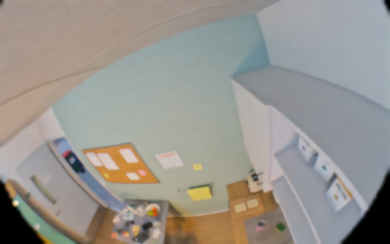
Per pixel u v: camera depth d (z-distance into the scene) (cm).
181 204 139.8
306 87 38.2
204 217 147.5
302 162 33.3
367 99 13.2
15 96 13.8
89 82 89.8
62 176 120.6
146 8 27.5
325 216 9.7
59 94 72.0
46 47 14.6
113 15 22.8
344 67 23.1
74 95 93.7
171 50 83.1
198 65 85.8
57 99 87.2
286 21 48.5
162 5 29.4
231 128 99.5
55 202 70.9
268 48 78.2
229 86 89.6
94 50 38.0
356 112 14.6
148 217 105.7
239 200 96.9
